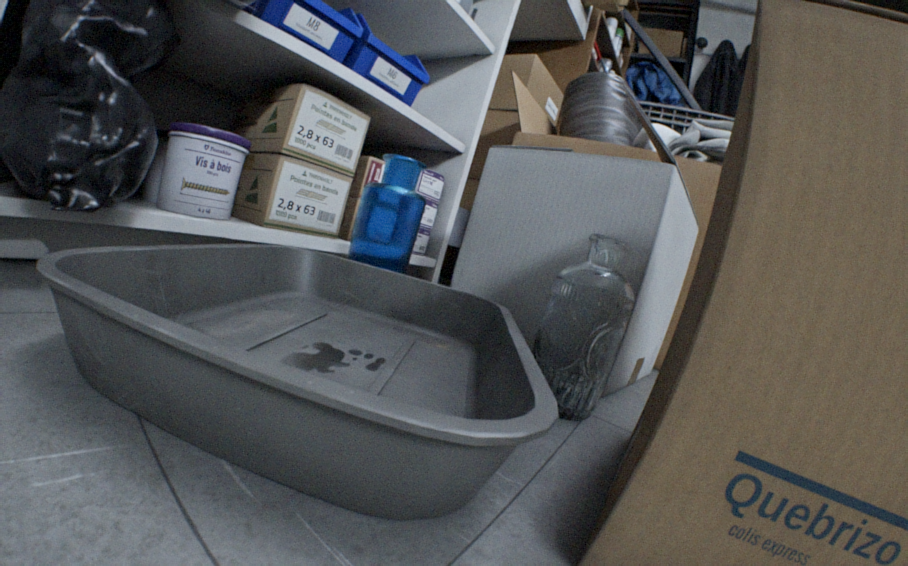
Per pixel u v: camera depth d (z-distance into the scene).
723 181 0.175
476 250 0.485
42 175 0.163
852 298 0.074
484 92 0.696
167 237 0.361
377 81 0.507
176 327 0.106
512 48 1.383
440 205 0.761
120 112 0.196
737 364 0.096
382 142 0.800
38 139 0.152
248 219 0.480
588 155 0.379
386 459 0.114
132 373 0.119
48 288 0.206
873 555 0.061
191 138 0.343
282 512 0.119
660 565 0.105
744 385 0.094
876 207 0.067
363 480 0.119
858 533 0.065
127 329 0.110
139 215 0.298
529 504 0.166
